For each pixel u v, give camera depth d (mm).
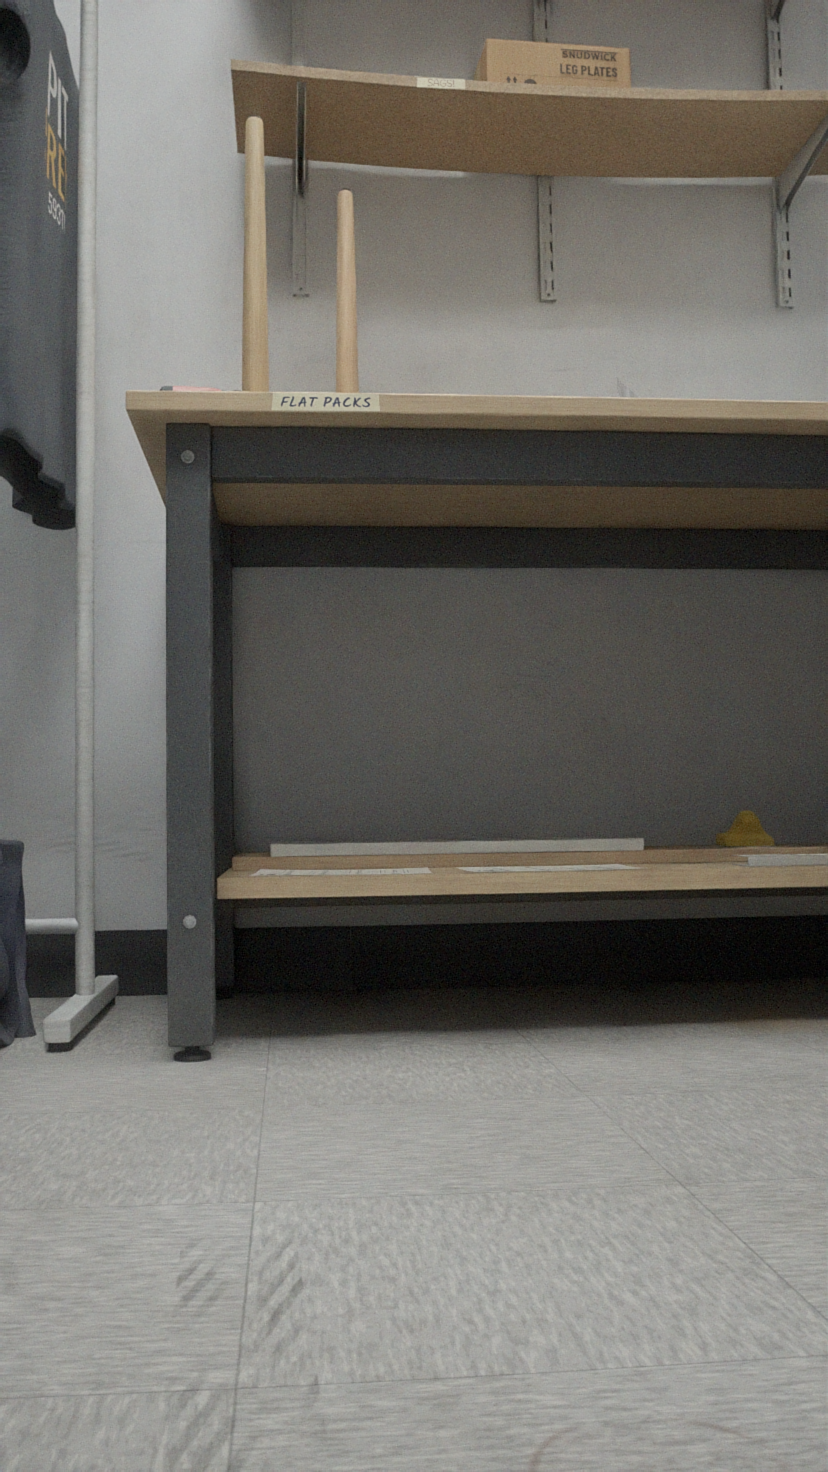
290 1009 1841
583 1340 659
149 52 2093
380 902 1986
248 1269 772
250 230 1671
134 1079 1351
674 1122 1128
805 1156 1007
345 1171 987
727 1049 1474
